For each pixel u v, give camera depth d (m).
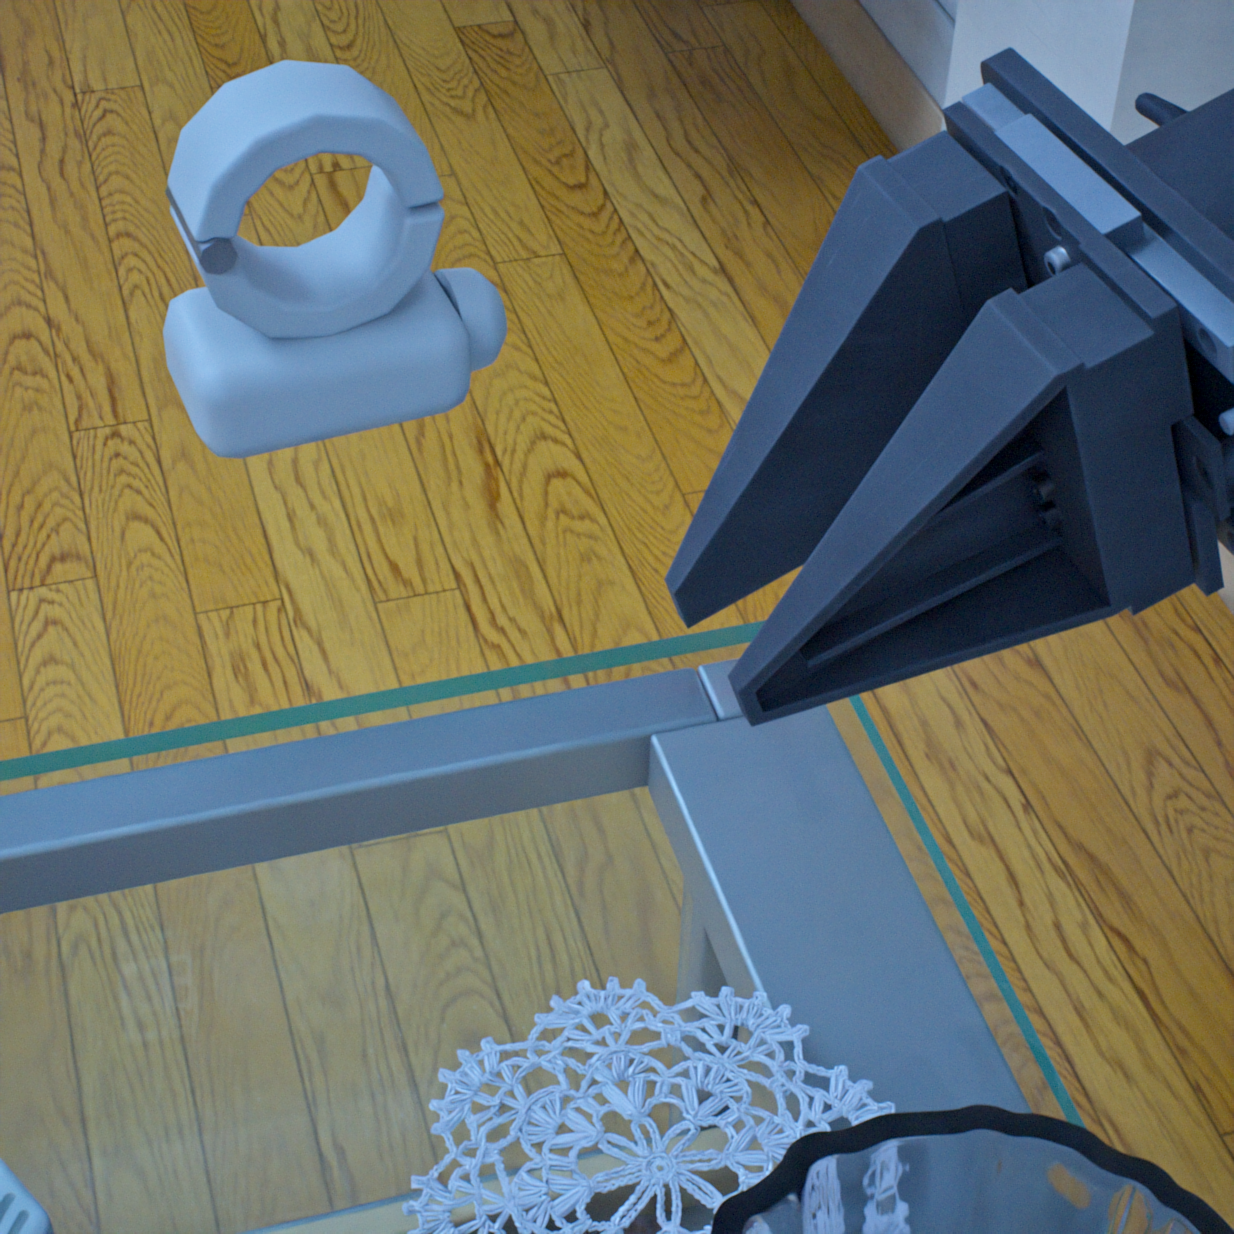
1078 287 0.412
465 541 2.068
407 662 1.950
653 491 2.127
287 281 0.314
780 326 2.327
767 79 2.699
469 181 2.518
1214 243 0.404
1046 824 1.827
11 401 2.207
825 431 0.455
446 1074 0.513
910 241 0.434
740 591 0.474
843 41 2.688
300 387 0.313
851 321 0.442
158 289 2.352
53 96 2.634
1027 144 0.437
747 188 2.520
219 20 2.776
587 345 2.296
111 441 2.165
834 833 0.585
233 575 2.027
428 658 1.954
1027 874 1.788
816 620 0.433
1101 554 0.430
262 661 1.947
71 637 1.964
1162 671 1.962
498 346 0.329
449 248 2.419
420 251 0.312
